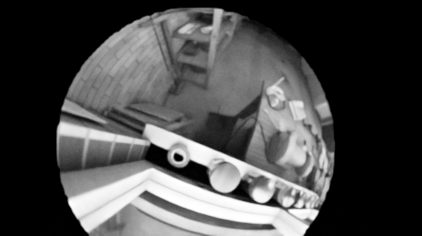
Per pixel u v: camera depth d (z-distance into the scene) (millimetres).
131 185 201
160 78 1111
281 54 1618
